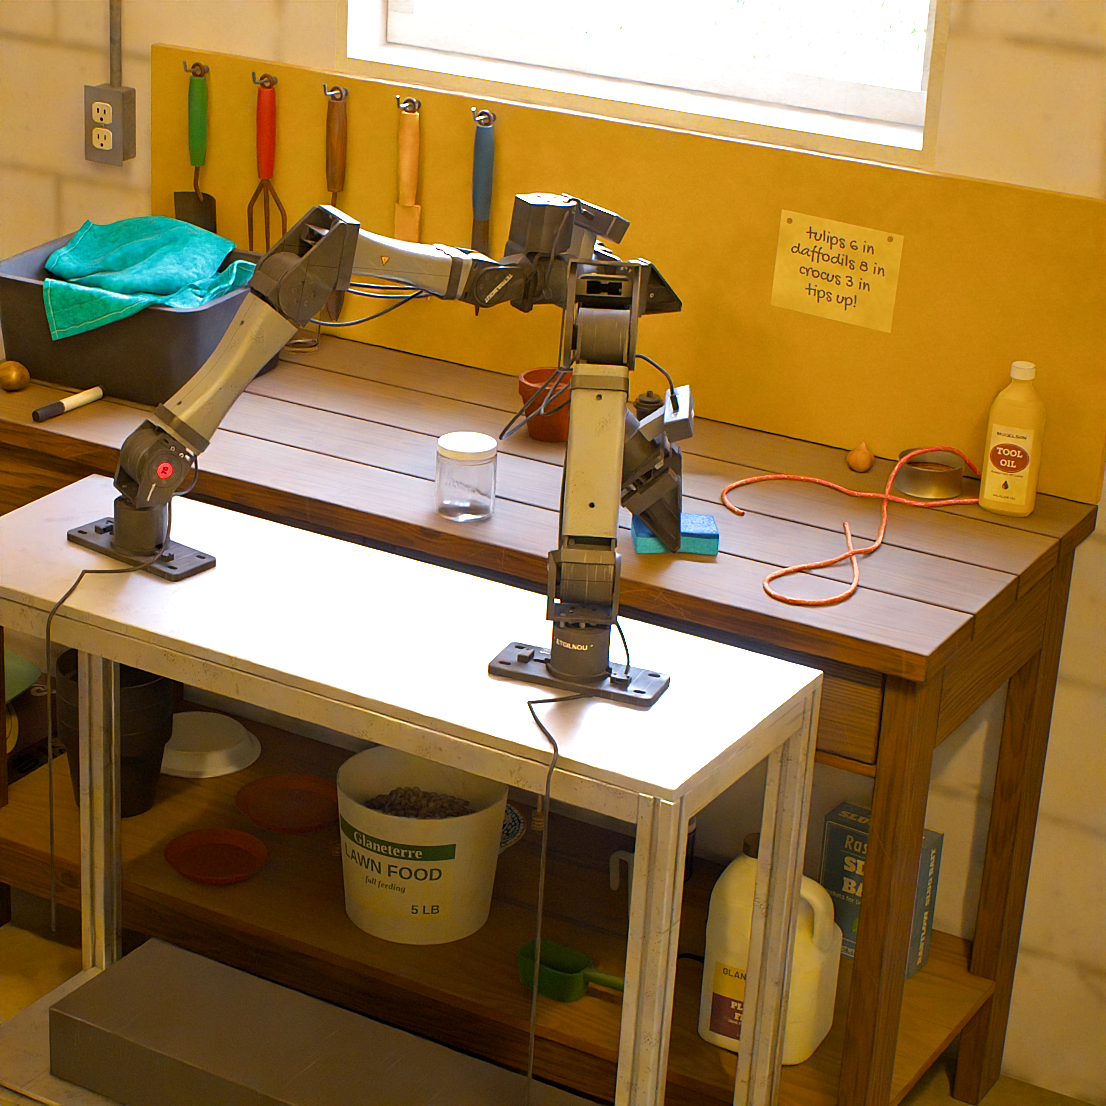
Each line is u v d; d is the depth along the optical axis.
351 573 3.362
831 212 3.643
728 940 3.558
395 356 4.084
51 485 3.857
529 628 3.221
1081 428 3.548
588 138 3.808
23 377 3.915
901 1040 3.660
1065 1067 3.894
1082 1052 3.870
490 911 3.958
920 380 3.652
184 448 3.350
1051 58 3.430
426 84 3.946
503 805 3.848
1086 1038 3.860
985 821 3.837
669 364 3.855
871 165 3.590
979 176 3.534
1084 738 3.711
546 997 3.750
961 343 3.602
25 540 3.445
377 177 4.021
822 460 3.715
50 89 4.327
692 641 3.193
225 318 3.855
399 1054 3.525
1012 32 3.447
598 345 3.081
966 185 3.526
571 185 3.847
